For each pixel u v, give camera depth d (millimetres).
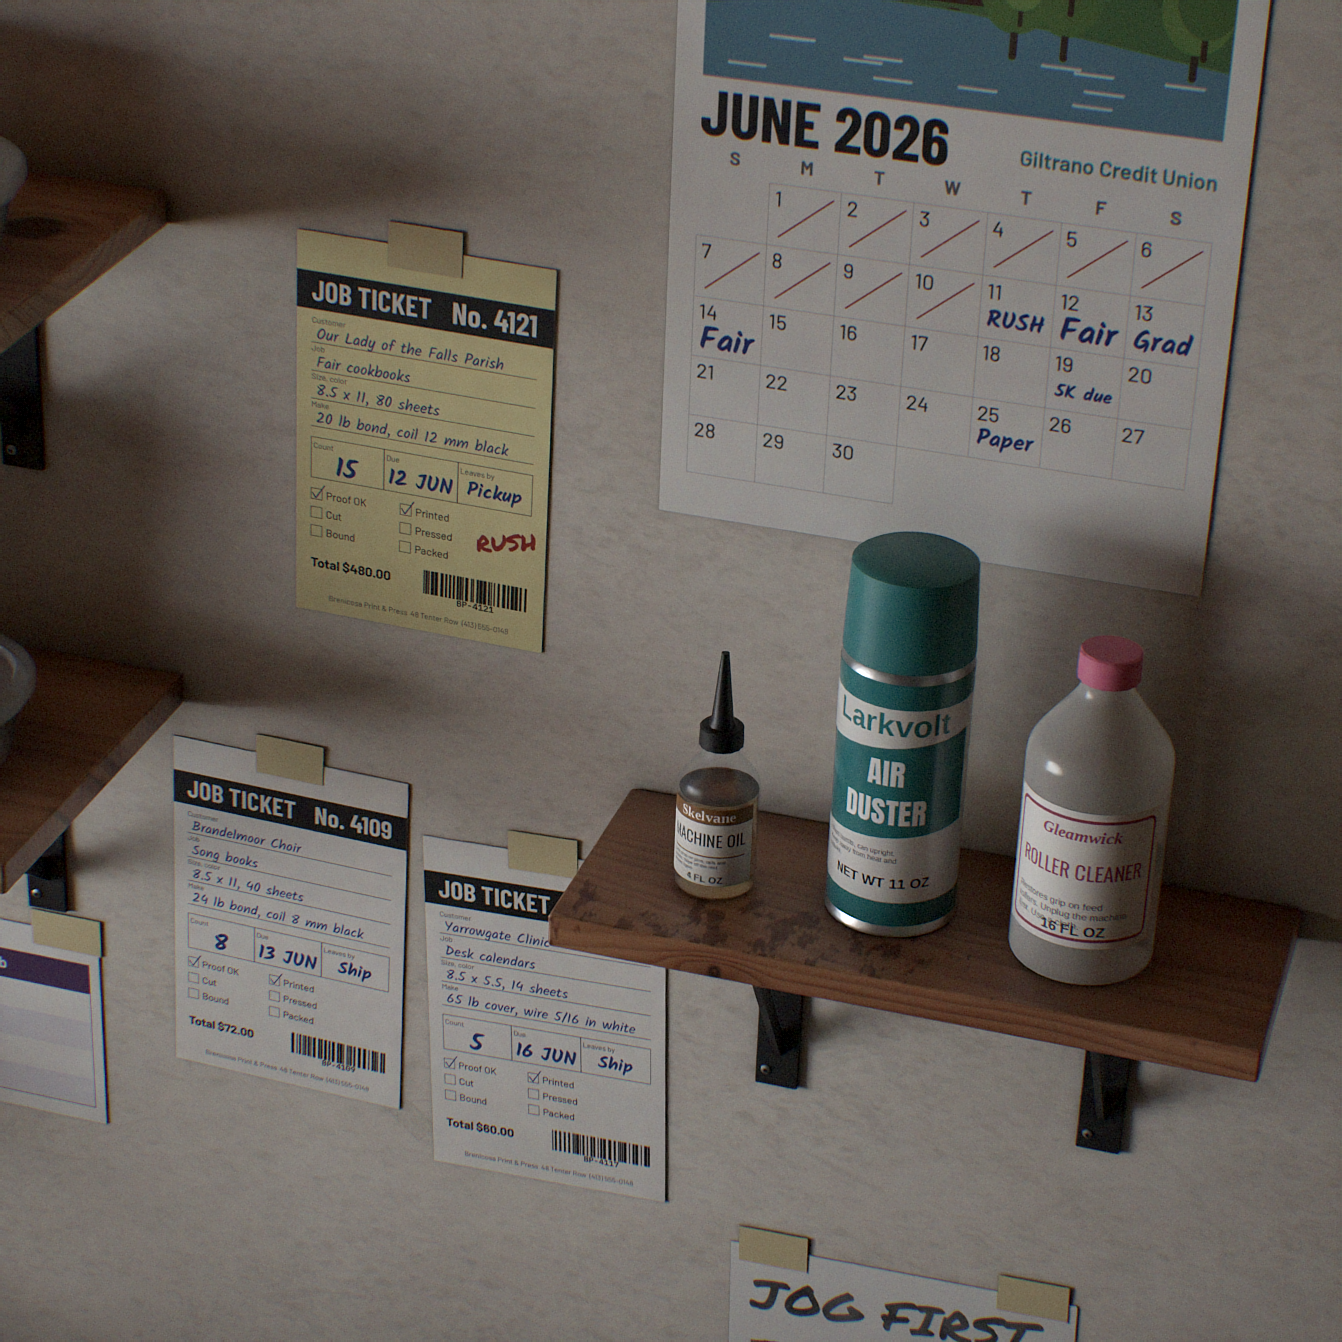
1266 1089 1831
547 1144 1987
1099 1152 1880
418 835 1921
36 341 1849
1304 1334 1892
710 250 1714
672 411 1759
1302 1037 1811
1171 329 1661
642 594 1812
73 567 1910
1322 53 1583
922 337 1701
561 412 1779
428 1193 2030
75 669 1918
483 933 1935
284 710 1911
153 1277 2123
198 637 1906
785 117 1672
